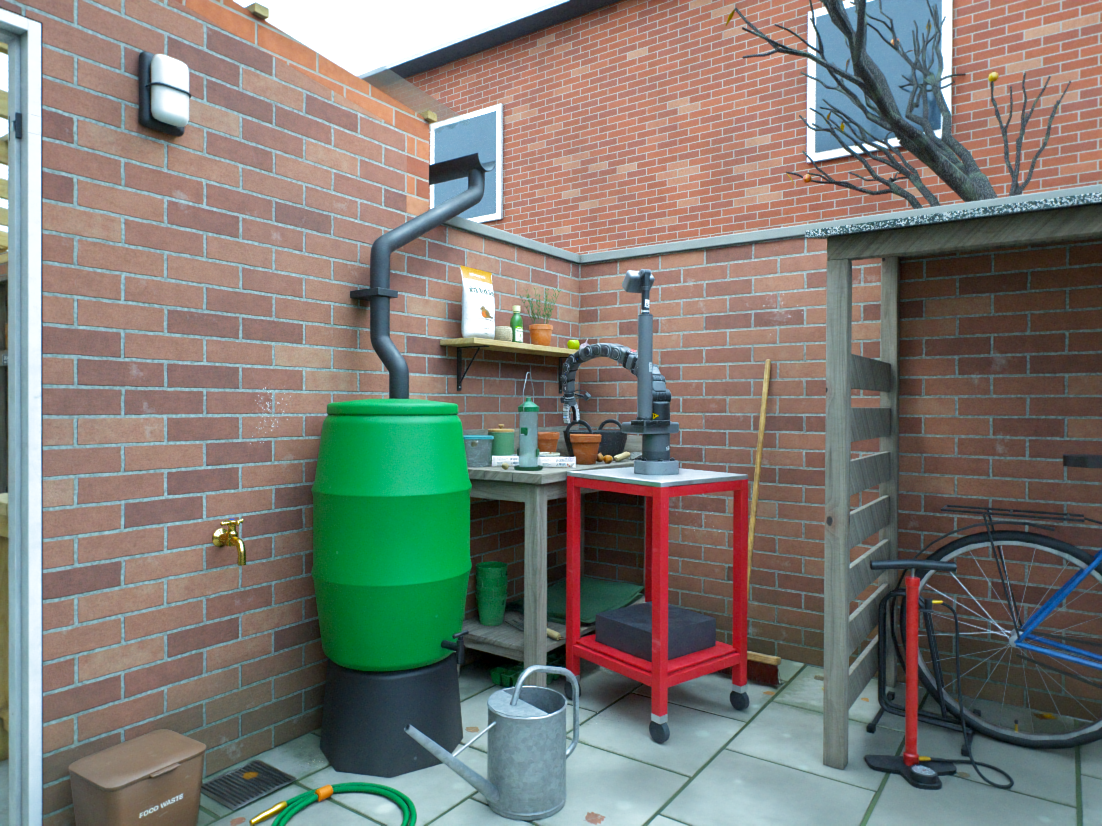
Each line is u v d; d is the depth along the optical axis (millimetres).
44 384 1786
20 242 1781
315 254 2427
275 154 2301
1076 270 2557
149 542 1994
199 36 2097
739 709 2606
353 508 2111
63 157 1815
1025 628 2392
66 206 1822
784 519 3143
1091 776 2168
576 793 2053
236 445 2201
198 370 2102
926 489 2829
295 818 1924
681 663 2459
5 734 2225
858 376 2397
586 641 2684
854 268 2977
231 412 2187
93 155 1871
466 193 2850
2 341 3962
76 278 1842
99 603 1892
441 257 2915
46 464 1791
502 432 2990
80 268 1849
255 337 2249
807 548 3088
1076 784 2122
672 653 2497
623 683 2868
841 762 2190
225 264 2167
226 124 2166
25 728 1777
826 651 2213
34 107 1765
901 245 2090
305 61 2392
